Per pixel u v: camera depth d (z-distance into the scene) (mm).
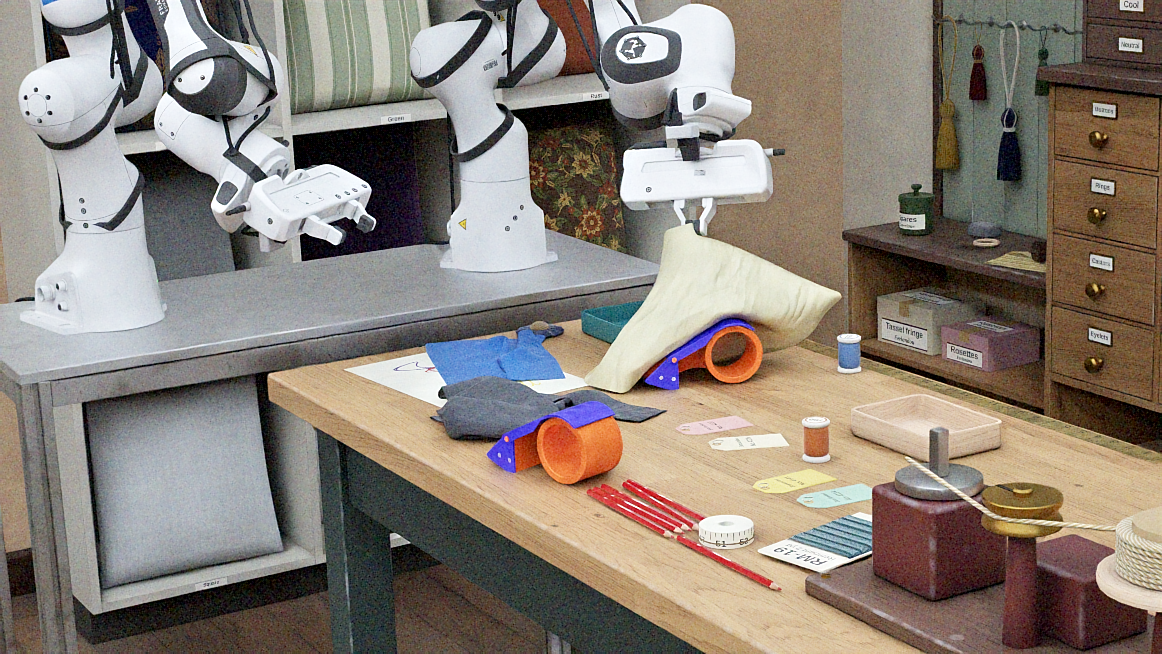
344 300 3061
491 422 2416
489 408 2436
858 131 5390
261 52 2660
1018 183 4816
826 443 2292
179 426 4297
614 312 2947
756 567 1983
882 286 5040
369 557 2786
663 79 2730
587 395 2539
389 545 2798
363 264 3311
